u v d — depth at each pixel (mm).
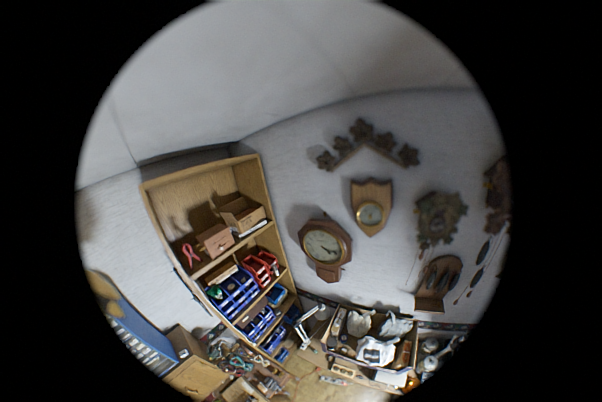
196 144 567
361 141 453
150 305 444
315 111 499
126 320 224
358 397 515
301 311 1206
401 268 522
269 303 976
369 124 412
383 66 187
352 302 795
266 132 675
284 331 1020
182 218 645
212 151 808
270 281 875
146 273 469
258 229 768
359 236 603
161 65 87
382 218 467
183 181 642
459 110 206
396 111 340
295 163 653
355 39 120
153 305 458
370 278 645
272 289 1101
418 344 496
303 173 650
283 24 93
